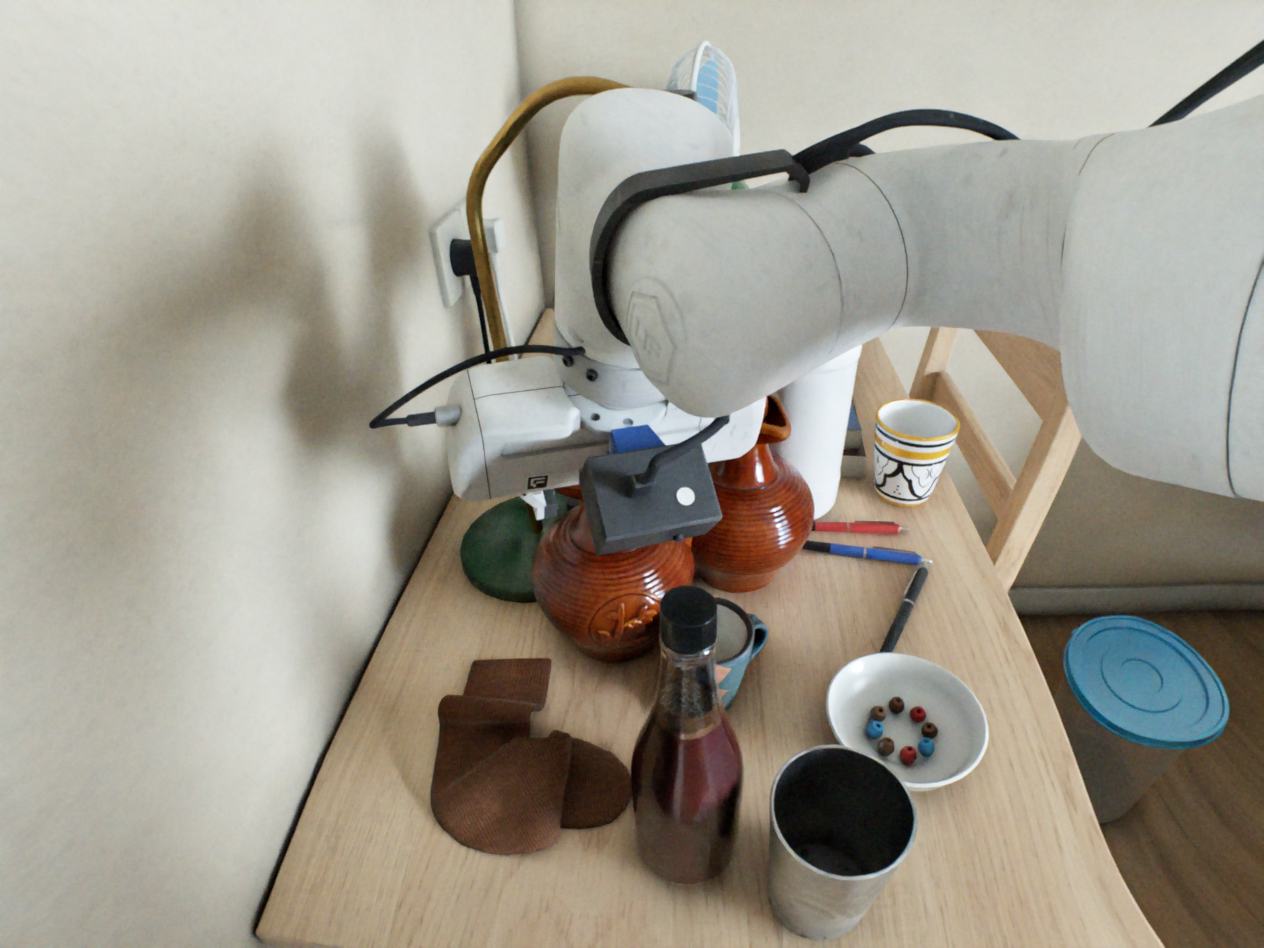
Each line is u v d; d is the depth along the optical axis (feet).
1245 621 4.864
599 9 3.113
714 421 1.105
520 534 2.126
